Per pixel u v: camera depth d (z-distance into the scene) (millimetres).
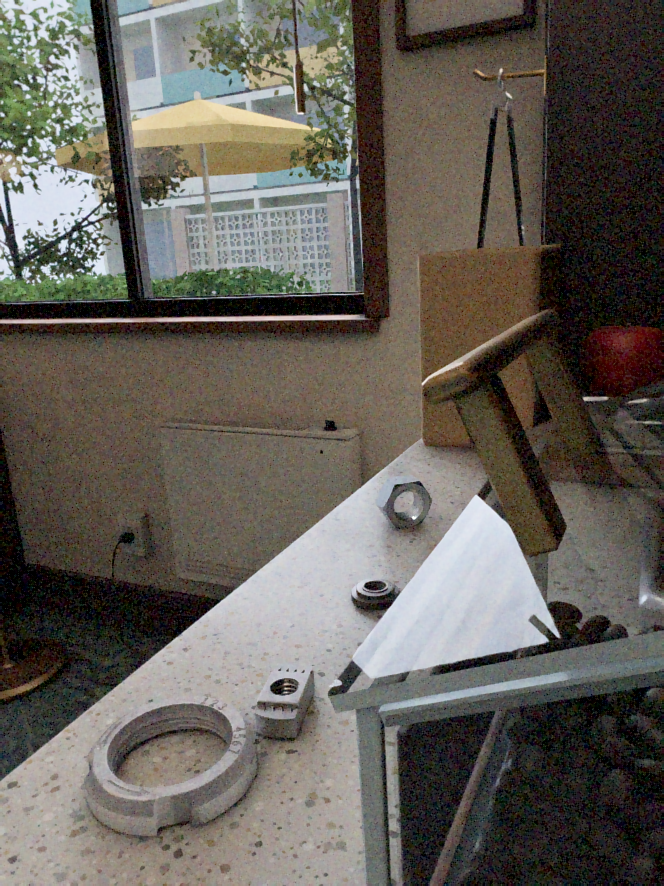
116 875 209
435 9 1340
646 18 621
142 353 1884
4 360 2118
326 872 206
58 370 2033
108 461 2042
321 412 1695
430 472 557
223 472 1758
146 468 1986
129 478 2024
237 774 234
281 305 1779
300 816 227
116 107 1847
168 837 222
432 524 455
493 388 137
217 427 1729
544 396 202
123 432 1987
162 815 224
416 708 108
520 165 1362
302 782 241
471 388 128
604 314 699
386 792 116
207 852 215
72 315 2088
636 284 680
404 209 1481
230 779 232
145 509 2029
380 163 1463
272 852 214
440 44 1367
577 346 718
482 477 538
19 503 2261
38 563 2298
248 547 1787
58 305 2101
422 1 1346
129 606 2142
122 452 2009
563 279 707
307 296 1741
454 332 594
